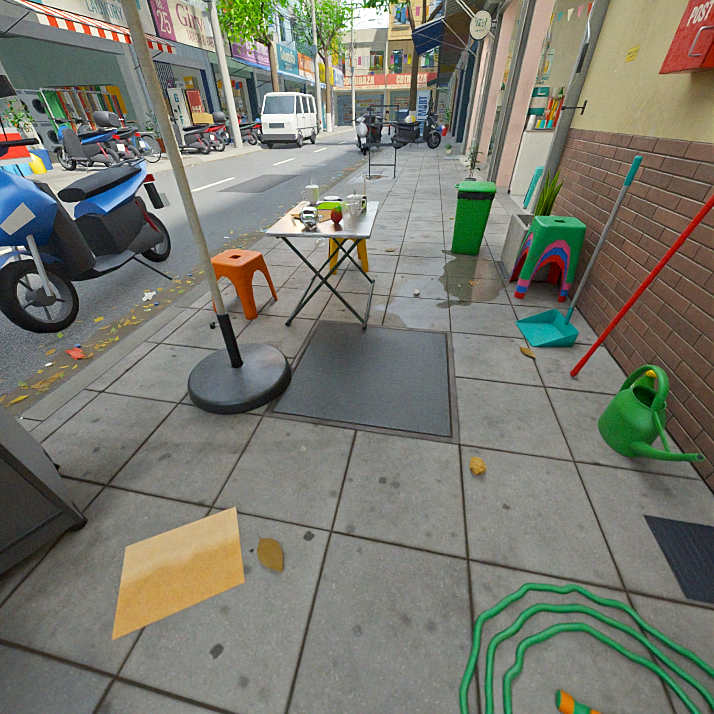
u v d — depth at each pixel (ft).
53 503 2.872
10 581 2.865
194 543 3.092
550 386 4.794
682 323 4.054
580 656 2.419
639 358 4.739
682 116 4.421
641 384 4.180
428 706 2.229
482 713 2.201
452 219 12.379
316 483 3.590
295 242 10.400
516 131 14.598
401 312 6.644
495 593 2.742
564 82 27.346
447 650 2.459
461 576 2.849
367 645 2.488
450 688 2.297
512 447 3.935
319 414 4.409
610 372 5.037
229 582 2.829
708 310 3.716
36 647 2.510
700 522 3.189
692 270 3.991
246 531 3.181
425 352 5.517
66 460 3.875
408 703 2.241
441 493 3.470
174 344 5.833
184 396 4.754
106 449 3.996
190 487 3.575
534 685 2.300
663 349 4.311
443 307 6.787
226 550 3.039
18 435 3.056
